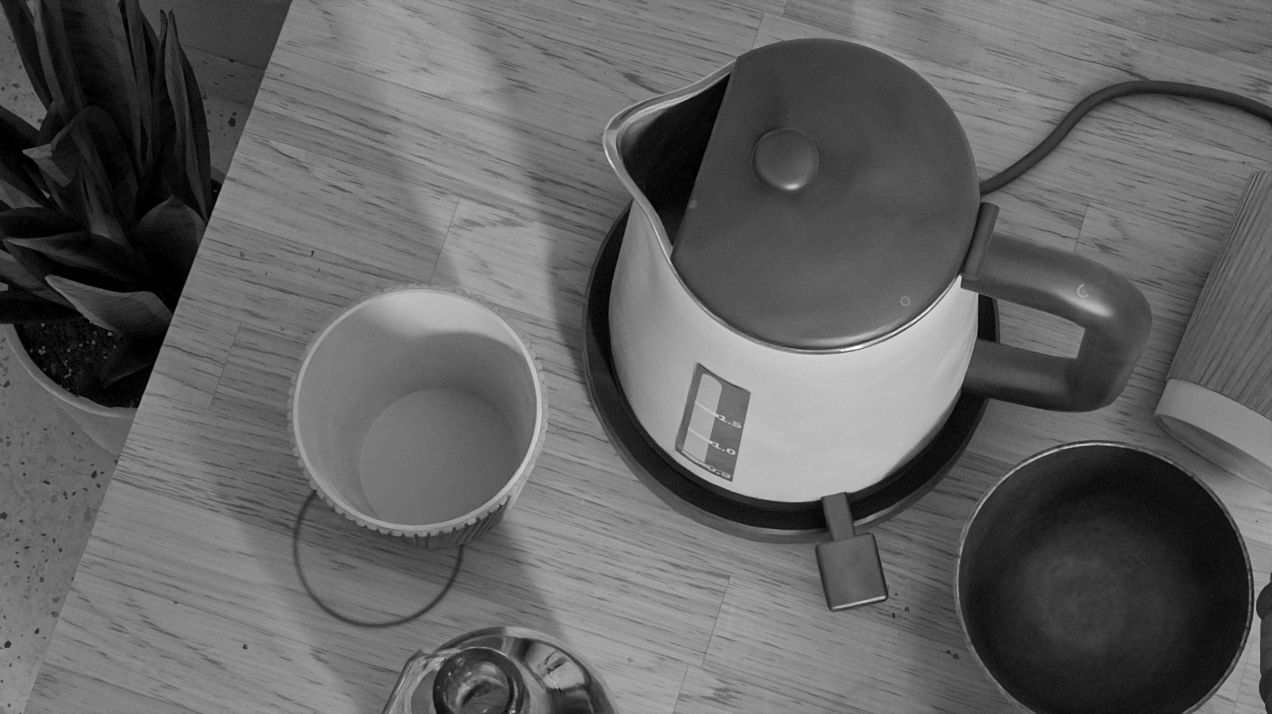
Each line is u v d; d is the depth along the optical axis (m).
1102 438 1.173
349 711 1.147
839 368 0.983
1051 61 1.216
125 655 1.154
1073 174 1.203
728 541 1.164
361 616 1.157
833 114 0.975
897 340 0.977
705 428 1.074
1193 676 1.093
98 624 1.157
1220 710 1.144
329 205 1.203
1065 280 0.975
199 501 1.170
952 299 0.989
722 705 1.146
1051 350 1.183
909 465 1.143
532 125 1.211
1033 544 1.132
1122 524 1.130
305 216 1.201
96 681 1.151
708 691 1.148
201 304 1.192
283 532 1.166
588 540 1.164
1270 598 1.057
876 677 1.149
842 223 0.965
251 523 1.168
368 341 1.107
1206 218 1.197
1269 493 1.167
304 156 1.208
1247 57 1.216
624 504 1.168
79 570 1.163
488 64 1.218
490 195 1.203
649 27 1.222
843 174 0.969
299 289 1.193
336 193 1.204
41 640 2.073
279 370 1.184
